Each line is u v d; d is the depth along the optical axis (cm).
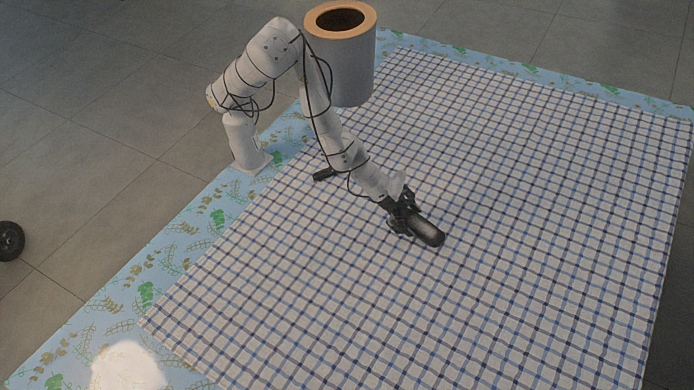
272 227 134.7
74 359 112.8
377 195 118.2
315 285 121.1
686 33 315.2
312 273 123.5
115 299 122.9
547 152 146.1
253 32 358.7
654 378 172.7
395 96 170.2
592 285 115.3
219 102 123.6
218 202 142.7
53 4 416.7
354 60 150.9
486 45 323.6
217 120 291.4
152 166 268.2
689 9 334.4
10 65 353.3
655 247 120.9
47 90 327.4
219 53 342.5
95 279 220.0
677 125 149.5
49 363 112.6
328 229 132.7
